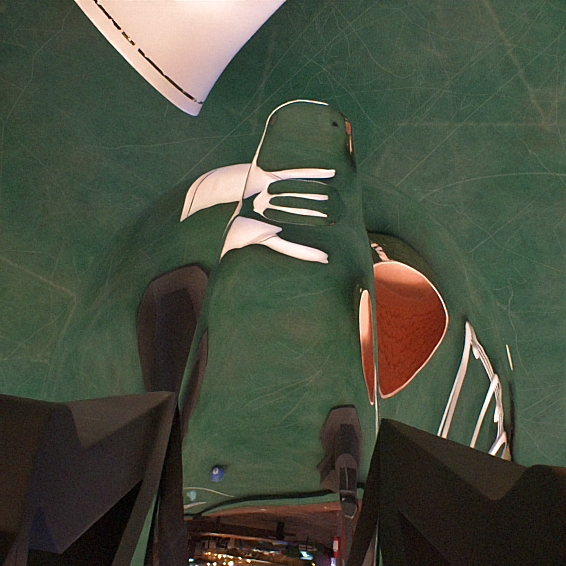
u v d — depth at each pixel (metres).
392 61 0.490
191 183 0.332
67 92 0.514
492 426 0.289
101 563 0.153
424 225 0.322
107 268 0.312
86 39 0.496
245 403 0.171
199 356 0.180
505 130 0.506
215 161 0.530
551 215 0.533
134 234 0.319
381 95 0.501
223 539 0.156
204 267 0.287
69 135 0.528
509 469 0.150
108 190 0.546
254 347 0.181
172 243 0.300
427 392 0.271
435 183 0.528
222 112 0.513
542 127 0.504
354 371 0.179
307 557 0.155
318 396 0.173
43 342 0.615
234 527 0.157
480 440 0.281
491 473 0.146
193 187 0.328
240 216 0.243
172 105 0.513
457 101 0.499
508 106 0.499
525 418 0.619
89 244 0.569
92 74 0.507
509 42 0.479
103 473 0.139
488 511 0.130
